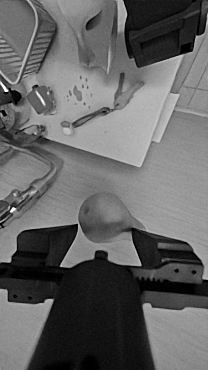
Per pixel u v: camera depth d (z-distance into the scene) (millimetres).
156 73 276
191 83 1009
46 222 292
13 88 363
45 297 117
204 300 102
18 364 162
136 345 59
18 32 316
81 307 68
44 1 273
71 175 404
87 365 52
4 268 118
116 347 55
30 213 303
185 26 134
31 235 125
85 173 417
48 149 487
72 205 330
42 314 194
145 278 109
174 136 690
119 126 361
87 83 330
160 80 280
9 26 315
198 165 520
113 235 172
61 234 149
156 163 499
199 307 103
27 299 118
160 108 308
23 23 302
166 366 173
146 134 349
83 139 421
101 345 54
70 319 64
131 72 289
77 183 384
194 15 124
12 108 371
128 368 51
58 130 434
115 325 62
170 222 326
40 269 119
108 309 67
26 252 126
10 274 113
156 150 568
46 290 109
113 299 73
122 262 253
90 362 52
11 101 368
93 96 341
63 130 408
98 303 69
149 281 112
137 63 181
